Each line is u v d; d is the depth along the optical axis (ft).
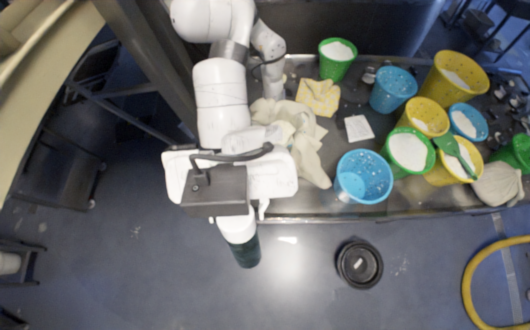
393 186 2.339
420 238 4.311
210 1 0.609
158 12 1.403
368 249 3.907
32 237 5.339
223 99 0.730
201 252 4.774
